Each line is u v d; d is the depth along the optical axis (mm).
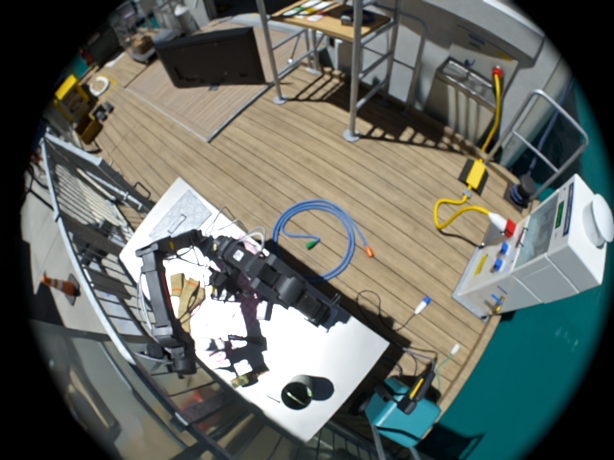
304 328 981
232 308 1015
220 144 2272
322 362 936
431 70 2190
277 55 2693
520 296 1136
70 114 2455
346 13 1467
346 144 2189
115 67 3245
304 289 656
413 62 2250
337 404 879
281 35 2872
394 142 2180
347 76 2395
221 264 1075
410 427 1070
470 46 1636
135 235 1145
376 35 1411
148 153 2328
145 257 640
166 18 3133
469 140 2153
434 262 1836
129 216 2101
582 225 670
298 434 841
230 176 2164
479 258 1692
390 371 1614
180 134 2365
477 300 1547
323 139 2217
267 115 2349
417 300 1758
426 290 1776
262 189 2090
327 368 928
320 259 1889
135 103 2672
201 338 936
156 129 2435
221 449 566
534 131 1841
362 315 1751
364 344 950
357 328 971
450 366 1585
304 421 860
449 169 2076
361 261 1869
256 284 591
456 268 1810
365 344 950
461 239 1877
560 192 863
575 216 685
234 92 2504
